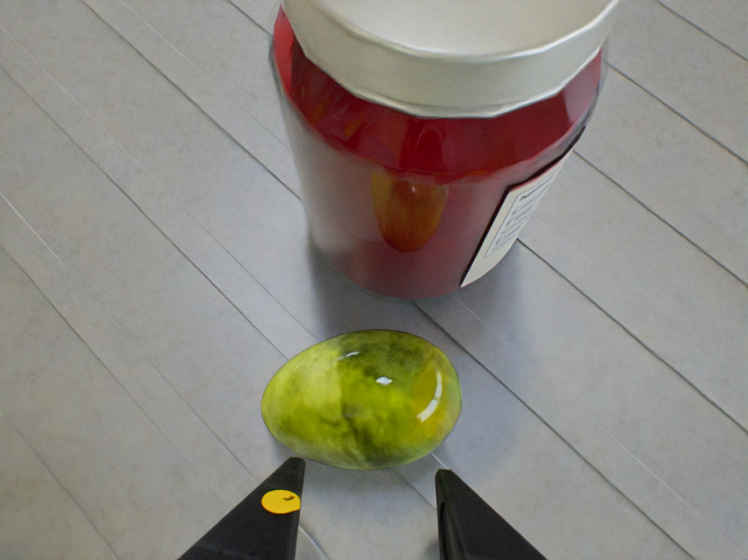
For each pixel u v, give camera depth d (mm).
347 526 170
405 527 170
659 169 213
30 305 192
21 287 194
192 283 196
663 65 230
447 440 179
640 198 207
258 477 174
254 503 117
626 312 192
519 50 83
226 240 201
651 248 202
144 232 202
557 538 169
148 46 229
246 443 178
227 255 198
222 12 237
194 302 193
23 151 213
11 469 173
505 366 186
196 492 173
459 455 177
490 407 182
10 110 219
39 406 181
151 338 189
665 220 205
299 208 206
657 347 188
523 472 175
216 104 220
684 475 176
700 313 194
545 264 199
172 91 223
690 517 170
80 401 182
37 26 234
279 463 176
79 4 238
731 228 205
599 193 209
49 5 238
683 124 220
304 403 146
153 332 190
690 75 228
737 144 216
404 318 192
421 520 171
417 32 84
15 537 168
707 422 181
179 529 169
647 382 185
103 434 178
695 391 185
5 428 177
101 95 222
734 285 197
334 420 143
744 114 222
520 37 84
